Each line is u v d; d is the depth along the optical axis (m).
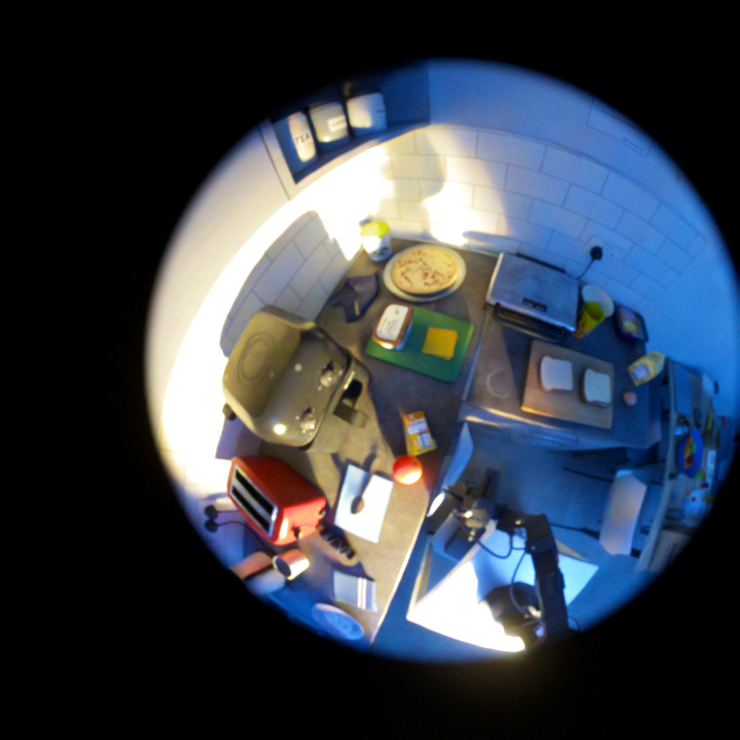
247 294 0.406
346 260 0.791
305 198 0.452
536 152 0.394
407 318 0.626
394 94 0.280
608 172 0.343
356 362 0.501
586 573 0.386
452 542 0.907
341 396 0.473
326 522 0.466
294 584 0.342
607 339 0.685
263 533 0.284
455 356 0.650
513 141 0.386
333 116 0.198
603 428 0.565
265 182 0.143
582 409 0.575
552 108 0.245
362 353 0.669
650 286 0.598
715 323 0.475
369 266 0.816
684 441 0.585
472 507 0.270
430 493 0.515
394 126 0.351
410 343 0.668
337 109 0.189
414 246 0.841
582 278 0.755
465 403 0.625
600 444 0.736
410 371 0.645
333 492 0.506
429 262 0.793
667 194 0.274
